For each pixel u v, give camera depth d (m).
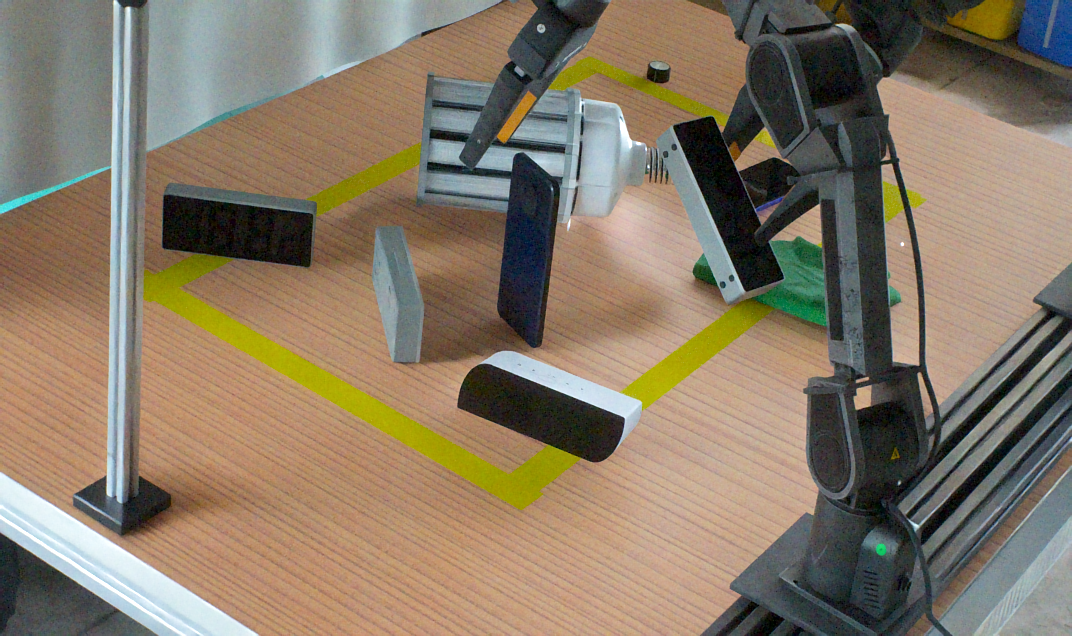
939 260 2.301
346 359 1.956
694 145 1.839
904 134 2.595
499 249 2.188
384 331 2.010
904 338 2.135
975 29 5.450
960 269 2.289
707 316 2.120
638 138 2.479
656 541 1.765
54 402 1.829
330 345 1.974
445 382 1.943
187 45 2.279
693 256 2.232
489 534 1.743
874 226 1.584
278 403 1.875
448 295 2.088
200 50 2.306
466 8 2.734
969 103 5.250
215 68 2.345
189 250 2.089
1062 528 1.875
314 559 1.681
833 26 1.628
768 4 1.618
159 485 1.742
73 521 1.689
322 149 2.340
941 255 2.313
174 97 2.290
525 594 1.678
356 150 2.350
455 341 2.011
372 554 1.697
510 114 1.854
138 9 1.509
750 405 1.979
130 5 1.499
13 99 2.092
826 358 2.077
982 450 1.903
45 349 1.902
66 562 1.730
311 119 2.405
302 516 1.730
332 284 2.076
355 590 1.653
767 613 1.647
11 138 2.109
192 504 1.725
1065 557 3.536
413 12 2.644
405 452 1.833
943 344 2.135
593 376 1.988
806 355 2.077
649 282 2.168
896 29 1.831
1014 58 5.406
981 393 1.994
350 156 2.334
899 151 2.547
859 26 1.866
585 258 2.196
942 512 1.839
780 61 1.579
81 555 1.714
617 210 2.304
